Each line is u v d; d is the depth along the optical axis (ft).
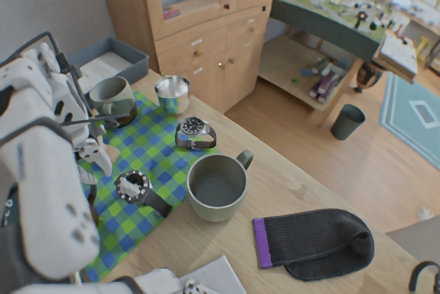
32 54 0.305
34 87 0.270
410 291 0.752
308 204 1.048
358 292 0.783
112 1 2.107
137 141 1.229
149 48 2.326
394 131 5.303
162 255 0.882
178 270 0.849
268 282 0.831
